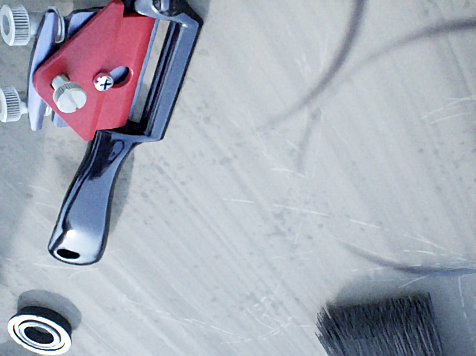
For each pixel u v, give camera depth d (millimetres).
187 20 167
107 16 157
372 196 206
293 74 179
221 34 174
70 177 222
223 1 167
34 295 277
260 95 186
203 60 181
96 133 194
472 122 181
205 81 185
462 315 241
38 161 219
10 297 281
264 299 254
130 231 237
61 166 219
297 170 204
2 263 264
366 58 172
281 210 217
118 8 157
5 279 272
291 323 262
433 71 172
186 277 252
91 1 173
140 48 173
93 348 301
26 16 150
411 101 179
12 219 243
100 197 207
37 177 225
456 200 202
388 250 223
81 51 160
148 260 248
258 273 243
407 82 175
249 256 237
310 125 191
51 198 231
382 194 205
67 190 209
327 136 192
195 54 180
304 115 188
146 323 279
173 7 161
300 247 229
